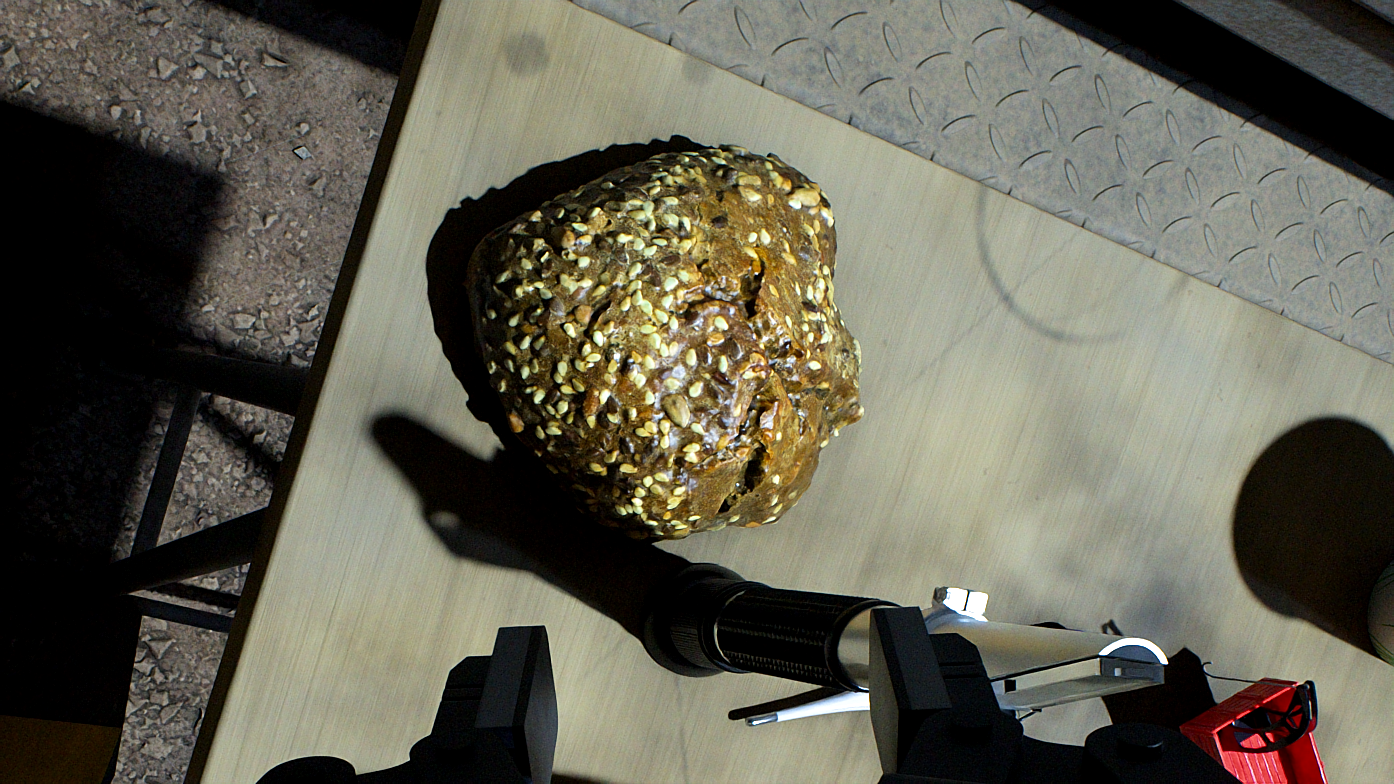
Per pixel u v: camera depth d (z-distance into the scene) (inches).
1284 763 20.49
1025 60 35.21
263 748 15.86
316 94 44.42
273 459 46.38
